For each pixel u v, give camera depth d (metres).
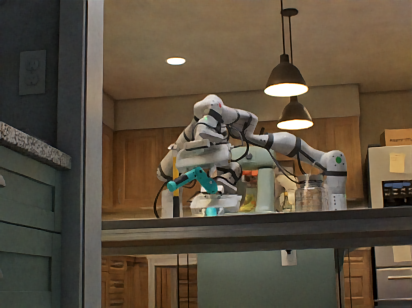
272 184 3.489
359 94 6.903
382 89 6.786
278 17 4.931
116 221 2.270
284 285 3.278
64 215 1.654
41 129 1.725
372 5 4.740
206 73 6.180
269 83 3.796
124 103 6.956
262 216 2.169
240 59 5.822
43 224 1.545
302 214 2.143
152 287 5.282
